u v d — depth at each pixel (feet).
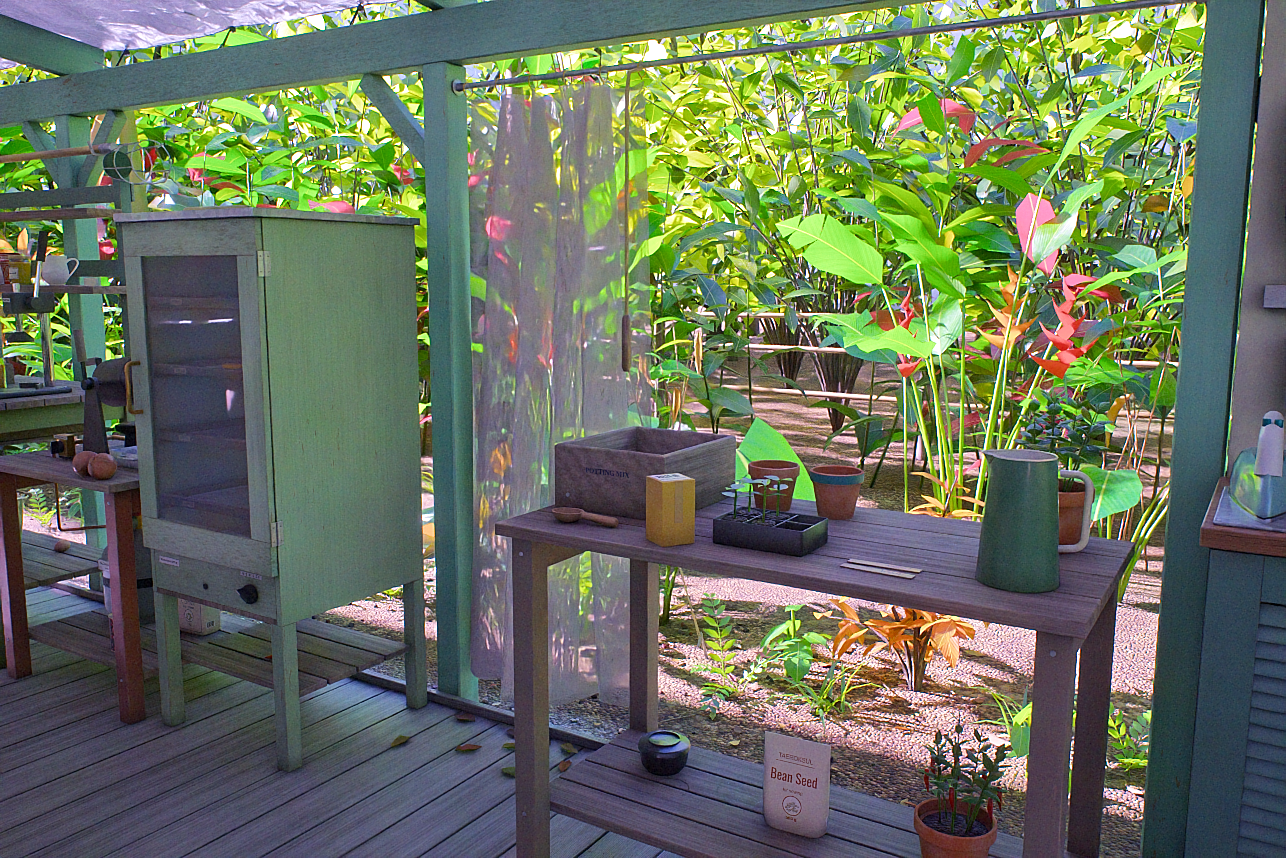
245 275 8.081
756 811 6.683
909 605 5.058
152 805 8.131
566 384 8.703
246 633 10.112
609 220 8.536
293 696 8.632
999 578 5.104
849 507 6.539
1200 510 6.383
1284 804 5.074
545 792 6.744
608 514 6.653
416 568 9.758
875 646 12.225
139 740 9.255
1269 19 5.867
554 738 9.326
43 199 12.648
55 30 12.208
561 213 9.249
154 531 9.160
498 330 9.174
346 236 8.722
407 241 9.324
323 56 10.001
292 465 8.434
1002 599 4.959
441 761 8.880
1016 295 16.139
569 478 6.785
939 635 10.437
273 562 8.358
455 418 9.644
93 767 8.750
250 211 7.890
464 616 9.977
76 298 12.723
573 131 8.533
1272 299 5.951
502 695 9.107
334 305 8.671
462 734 9.399
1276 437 5.148
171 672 9.466
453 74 9.260
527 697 6.576
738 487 5.973
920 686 12.001
